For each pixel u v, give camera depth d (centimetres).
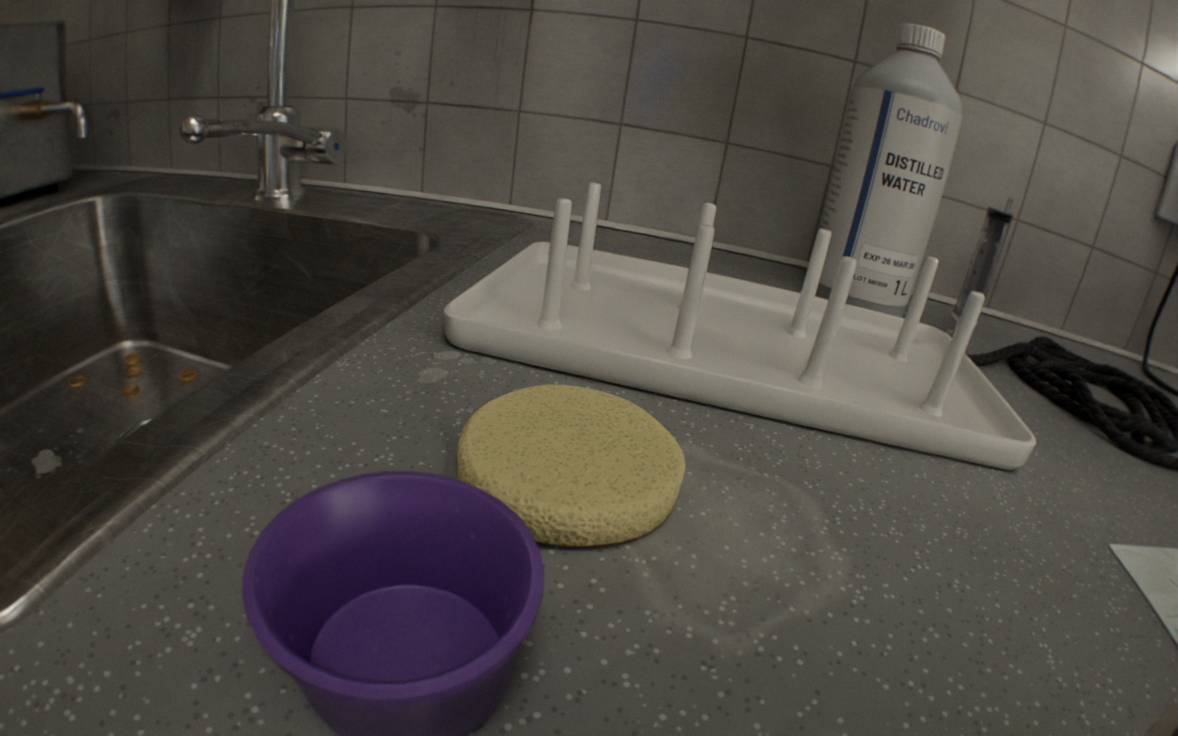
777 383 27.3
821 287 42.3
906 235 37.4
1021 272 47.0
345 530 12.3
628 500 16.1
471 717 9.9
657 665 12.9
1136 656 12.7
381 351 25.5
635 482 16.9
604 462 17.7
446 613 13.2
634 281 38.6
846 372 29.7
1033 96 39.9
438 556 13.5
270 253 48.7
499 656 8.9
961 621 14.6
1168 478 24.0
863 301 40.3
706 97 47.3
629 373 25.0
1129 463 25.1
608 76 48.2
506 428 18.6
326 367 23.5
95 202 47.7
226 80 54.9
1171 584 15.7
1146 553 17.5
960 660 13.3
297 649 10.5
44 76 42.3
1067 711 11.3
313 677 7.8
